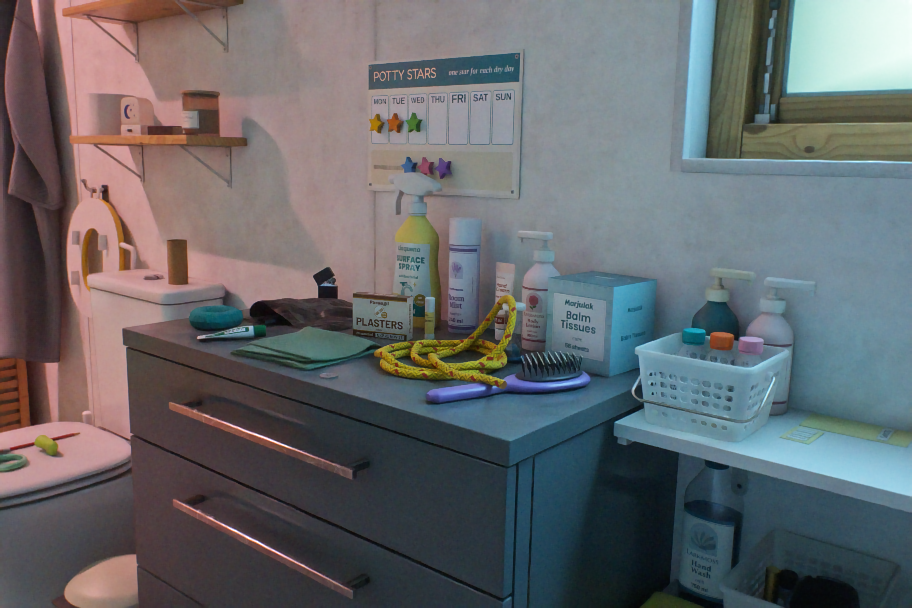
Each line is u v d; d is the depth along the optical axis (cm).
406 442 95.0
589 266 126.8
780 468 88.5
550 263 123.6
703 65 116.4
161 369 128.8
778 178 106.8
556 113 127.4
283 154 171.3
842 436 97.7
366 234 158.0
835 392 105.4
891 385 101.0
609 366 110.0
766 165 107.5
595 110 122.9
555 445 92.6
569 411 95.0
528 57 129.5
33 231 237.2
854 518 105.7
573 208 127.4
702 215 114.1
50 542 166.5
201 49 185.6
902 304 99.2
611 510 105.6
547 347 117.0
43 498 163.5
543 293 122.0
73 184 232.9
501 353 115.4
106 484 171.6
